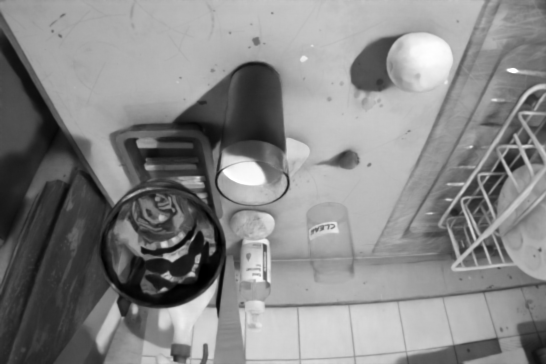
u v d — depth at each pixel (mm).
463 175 497
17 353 514
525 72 334
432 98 371
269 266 609
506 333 611
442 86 357
